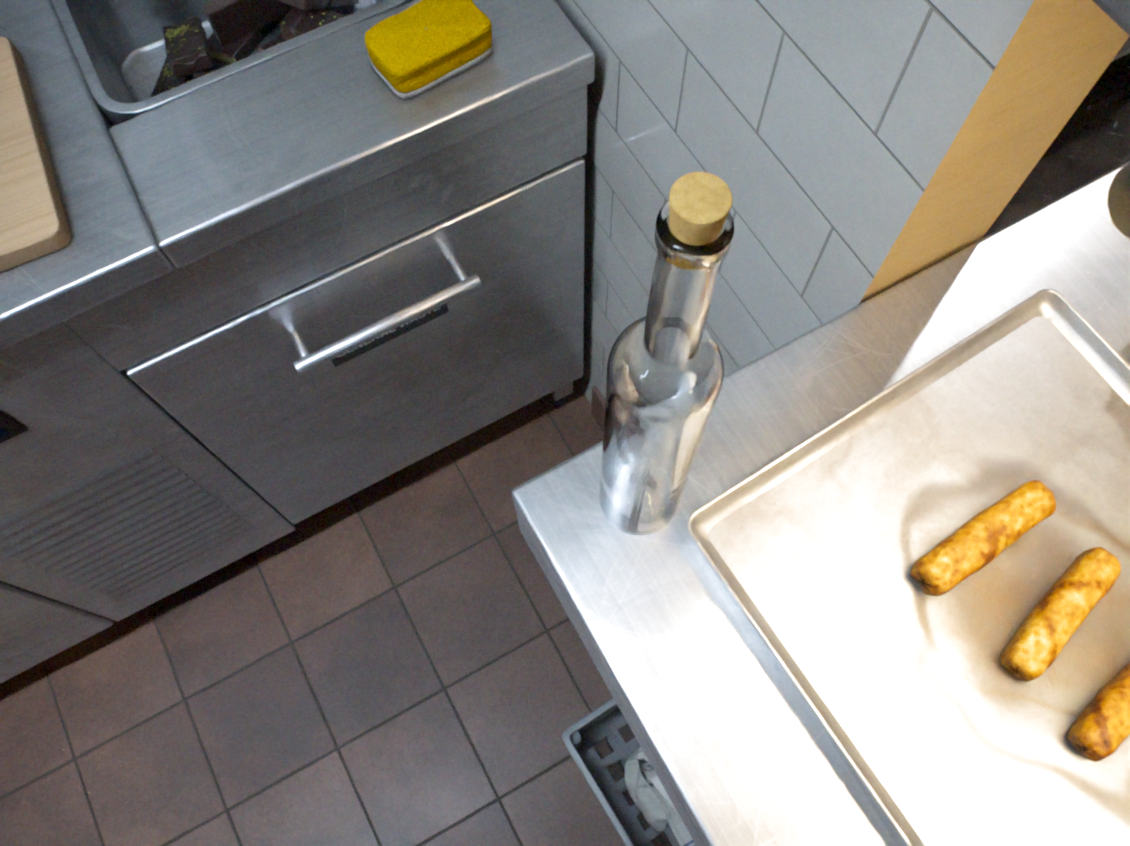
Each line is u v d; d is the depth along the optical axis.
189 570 1.386
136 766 1.440
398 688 1.483
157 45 1.075
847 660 0.540
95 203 0.777
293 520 1.419
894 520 0.573
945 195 0.554
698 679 0.541
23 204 0.754
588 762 1.424
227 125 0.808
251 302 0.912
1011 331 0.625
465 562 1.564
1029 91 0.482
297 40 0.846
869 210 0.589
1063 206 0.670
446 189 0.920
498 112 0.837
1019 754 0.518
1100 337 0.607
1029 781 0.512
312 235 0.874
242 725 1.463
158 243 0.762
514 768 1.433
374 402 1.224
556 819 1.403
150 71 1.059
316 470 1.309
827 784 0.517
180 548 1.305
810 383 0.616
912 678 0.535
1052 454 0.589
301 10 1.034
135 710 1.474
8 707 1.477
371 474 1.423
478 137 0.877
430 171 0.883
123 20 1.030
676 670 0.543
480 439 1.653
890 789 0.512
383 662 1.500
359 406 1.211
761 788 0.517
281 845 1.392
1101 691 0.518
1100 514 0.573
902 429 0.598
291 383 1.074
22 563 1.110
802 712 0.533
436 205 0.934
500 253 1.069
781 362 0.622
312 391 1.115
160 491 1.137
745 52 0.632
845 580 0.559
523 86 0.825
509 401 1.460
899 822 0.501
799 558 0.565
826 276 0.679
